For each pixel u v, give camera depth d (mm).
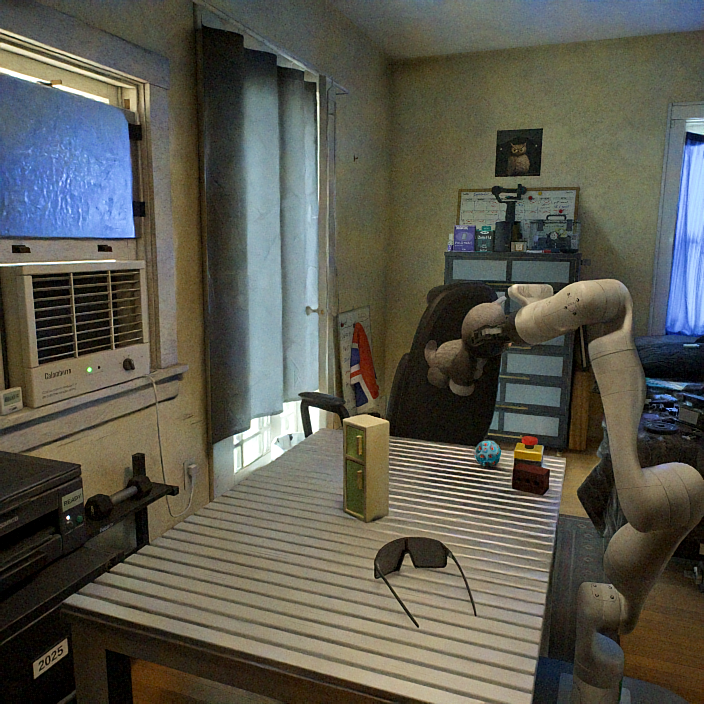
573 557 2634
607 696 1225
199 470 2522
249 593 1050
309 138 3126
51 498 1198
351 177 3836
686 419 2415
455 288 1964
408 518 1340
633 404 941
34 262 1768
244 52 2546
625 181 3973
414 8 3391
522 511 1381
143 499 1941
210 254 2369
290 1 2954
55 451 1823
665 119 3841
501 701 811
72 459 1886
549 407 3871
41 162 1739
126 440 2104
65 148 1813
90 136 1898
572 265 3695
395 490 1496
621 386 950
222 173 2410
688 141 3815
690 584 2445
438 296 1943
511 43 3971
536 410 3902
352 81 3741
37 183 1731
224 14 2317
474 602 1037
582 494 2342
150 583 1077
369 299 4306
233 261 2486
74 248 1900
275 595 1046
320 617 985
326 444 1820
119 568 1125
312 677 868
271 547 1209
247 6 2611
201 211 2398
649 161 3908
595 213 4064
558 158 4090
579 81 3976
